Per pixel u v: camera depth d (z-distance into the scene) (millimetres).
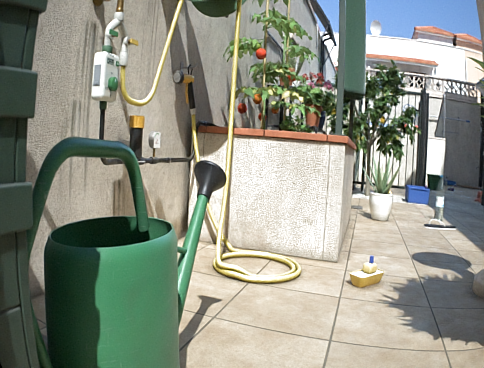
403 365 816
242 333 974
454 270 1598
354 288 1365
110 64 1081
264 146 1778
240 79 2614
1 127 235
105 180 1311
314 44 5753
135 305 489
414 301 1233
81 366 440
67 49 1061
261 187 1790
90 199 1236
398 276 1520
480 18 4490
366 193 4746
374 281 1409
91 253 449
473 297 1226
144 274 503
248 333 977
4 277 242
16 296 255
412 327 1025
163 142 1691
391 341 946
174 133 1783
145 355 505
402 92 4806
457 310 1123
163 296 546
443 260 1780
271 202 1778
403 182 7094
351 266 1647
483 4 4122
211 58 2124
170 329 571
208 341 915
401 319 1087
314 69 5864
